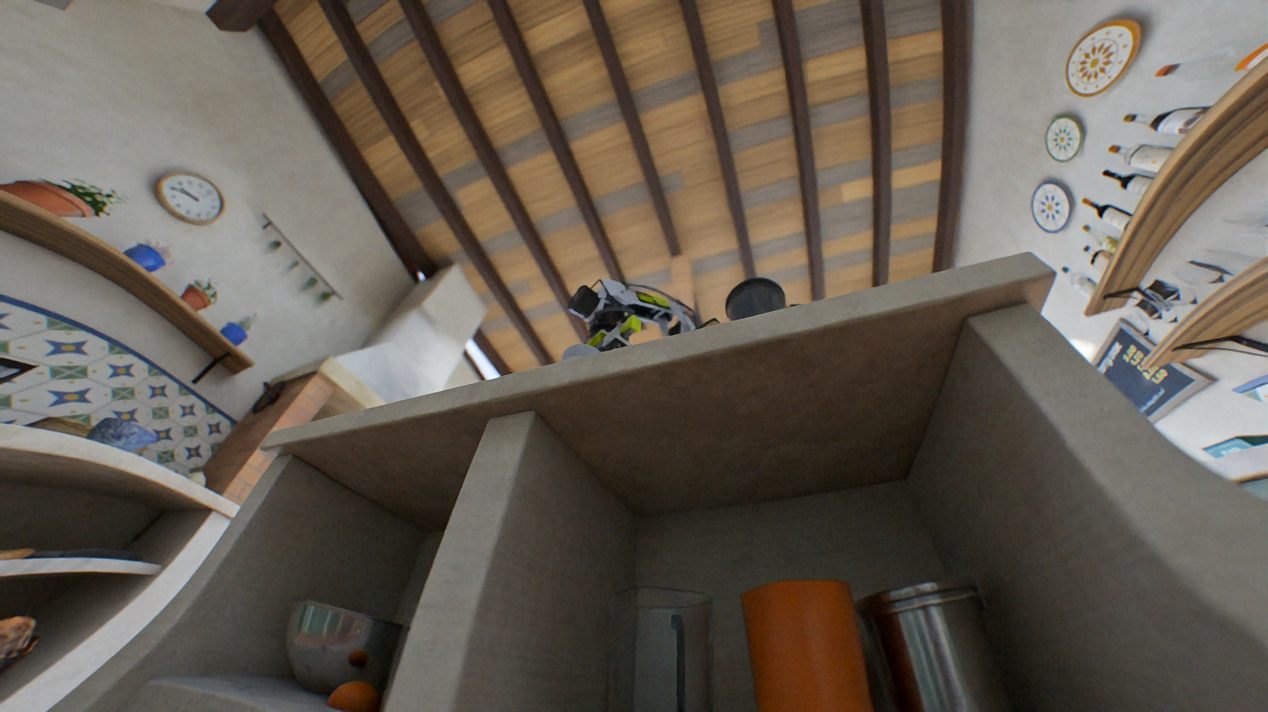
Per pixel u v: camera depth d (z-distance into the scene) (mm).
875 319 356
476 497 391
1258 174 882
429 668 263
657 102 2225
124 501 1090
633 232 2797
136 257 1155
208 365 1466
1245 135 840
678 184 2551
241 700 303
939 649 289
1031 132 1609
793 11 1760
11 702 704
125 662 359
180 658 381
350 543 674
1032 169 1689
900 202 2510
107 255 1074
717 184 2536
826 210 2597
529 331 3358
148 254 1187
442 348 2682
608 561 558
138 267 1134
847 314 367
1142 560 170
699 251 2868
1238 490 168
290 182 2045
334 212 2355
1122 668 192
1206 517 165
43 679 722
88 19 1268
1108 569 193
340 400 1738
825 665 284
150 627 389
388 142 2407
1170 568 158
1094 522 204
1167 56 978
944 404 425
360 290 2478
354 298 2418
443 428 516
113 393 1116
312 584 574
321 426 583
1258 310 889
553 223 2778
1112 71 1096
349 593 636
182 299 1305
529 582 373
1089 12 1127
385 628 473
